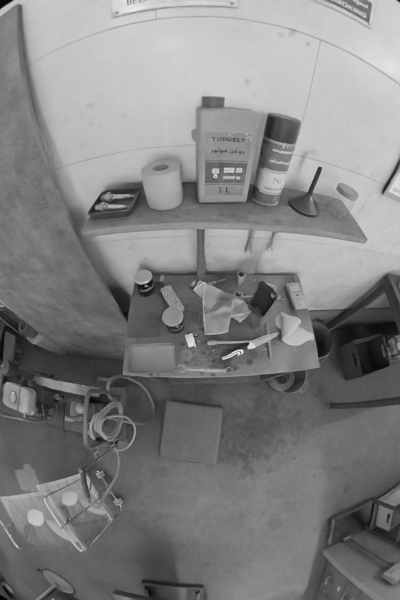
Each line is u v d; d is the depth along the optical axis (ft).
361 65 0.341
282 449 3.590
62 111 0.703
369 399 3.979
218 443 2.698
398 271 2.446
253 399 4.194
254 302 2.356
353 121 0.777
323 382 4.321
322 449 3.490
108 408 2.455
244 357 2.095
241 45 0.460
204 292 2.429
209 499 3.023
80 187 1.341
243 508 2.876
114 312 2.622
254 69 0.611
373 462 3.034
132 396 4.160
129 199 1.307
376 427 3.550
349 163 1.117
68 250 1.623
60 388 2.933
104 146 1.059
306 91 0.685
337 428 3.712
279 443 3.668
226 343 2.139
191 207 1.259
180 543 2.309
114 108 0.809
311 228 1.209
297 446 3.597
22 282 1.946
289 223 1.216
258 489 3.122
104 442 2.472
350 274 2.619
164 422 2.843
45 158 0.871
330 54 0.367
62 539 1.022
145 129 0.999
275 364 2.055
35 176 0.941
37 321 2.884
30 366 4.243
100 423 2.131
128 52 0.456
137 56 0.497
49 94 0.539
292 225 1.208
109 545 1.998
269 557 1.935
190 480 3.265
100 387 3.650
